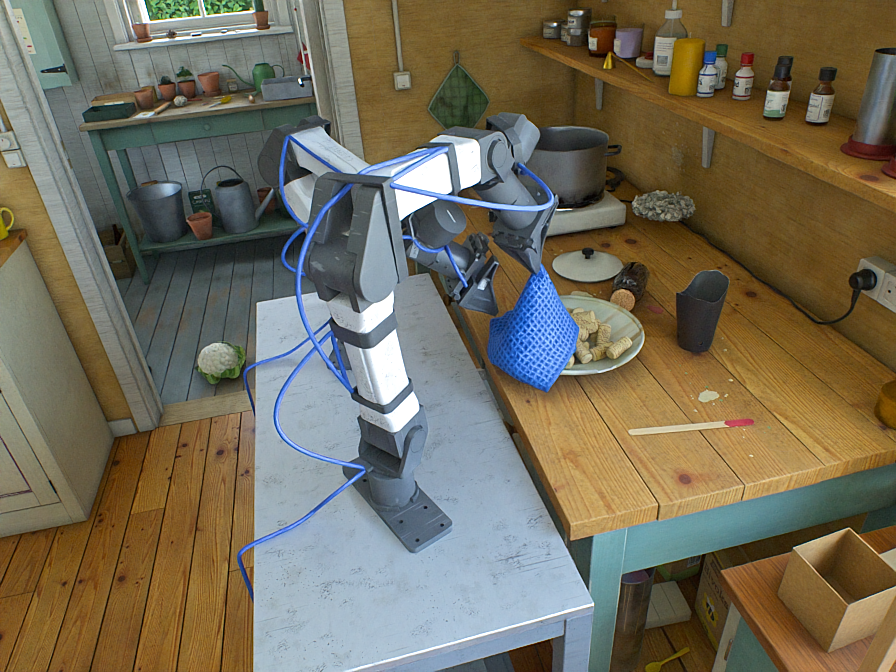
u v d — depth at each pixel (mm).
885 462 910
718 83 1273
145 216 3413
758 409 989
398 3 1908
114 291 2240
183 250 3905
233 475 2229
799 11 1130
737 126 1058
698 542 938
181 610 1787
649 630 1398
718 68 1259
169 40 3256
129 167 3523
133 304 3354
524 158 895
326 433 1053
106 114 3081
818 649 766
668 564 1468
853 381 1030
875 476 952
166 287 3496
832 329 1157
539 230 963
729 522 929
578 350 1093
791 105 1146
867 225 1068
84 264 2088
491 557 826
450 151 757
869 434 926
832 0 1055
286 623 765
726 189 1433
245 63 3461
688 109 1174
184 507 2117
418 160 697
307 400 1131
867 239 1073
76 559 1961
